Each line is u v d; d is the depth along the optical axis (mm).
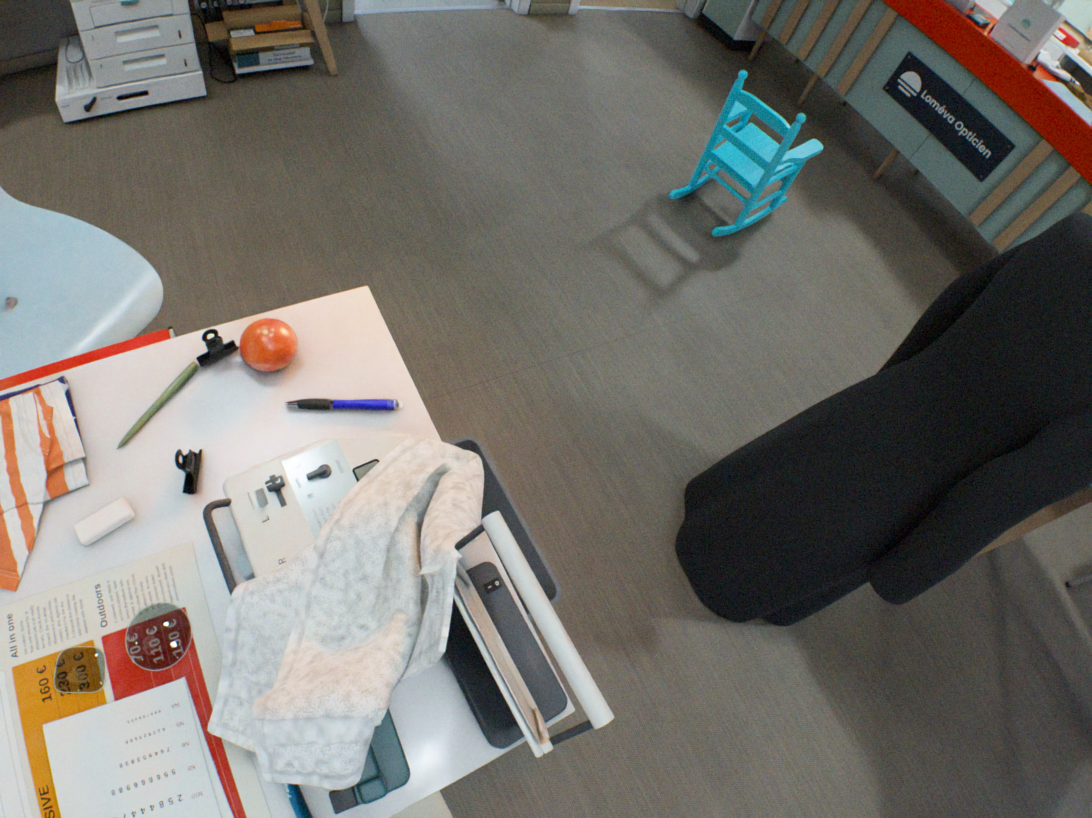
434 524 454
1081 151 1829
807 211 2469
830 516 1035
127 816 417
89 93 1759
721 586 1327
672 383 1770
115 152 1792
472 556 612
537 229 2001
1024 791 1299
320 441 583
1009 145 2090
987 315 785
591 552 1431
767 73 3195
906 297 2315
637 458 1603
